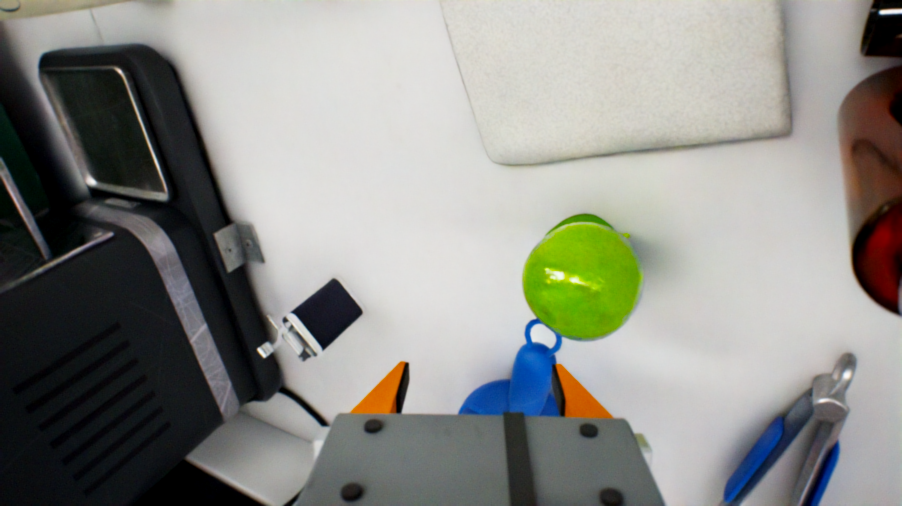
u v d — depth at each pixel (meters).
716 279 0.293
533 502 0.148
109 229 0.443
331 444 0.176
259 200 0.461
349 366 0.513
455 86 0.316
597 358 0.360
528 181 0.322
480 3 0.274
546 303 0.267
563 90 0.274
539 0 0.260
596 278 0.255
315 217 0.435
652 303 0.320
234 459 0.616
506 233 0.348
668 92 0.250
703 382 0.328
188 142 0.441
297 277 0.487
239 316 0.513
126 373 0.435
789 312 0.282
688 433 0.352
